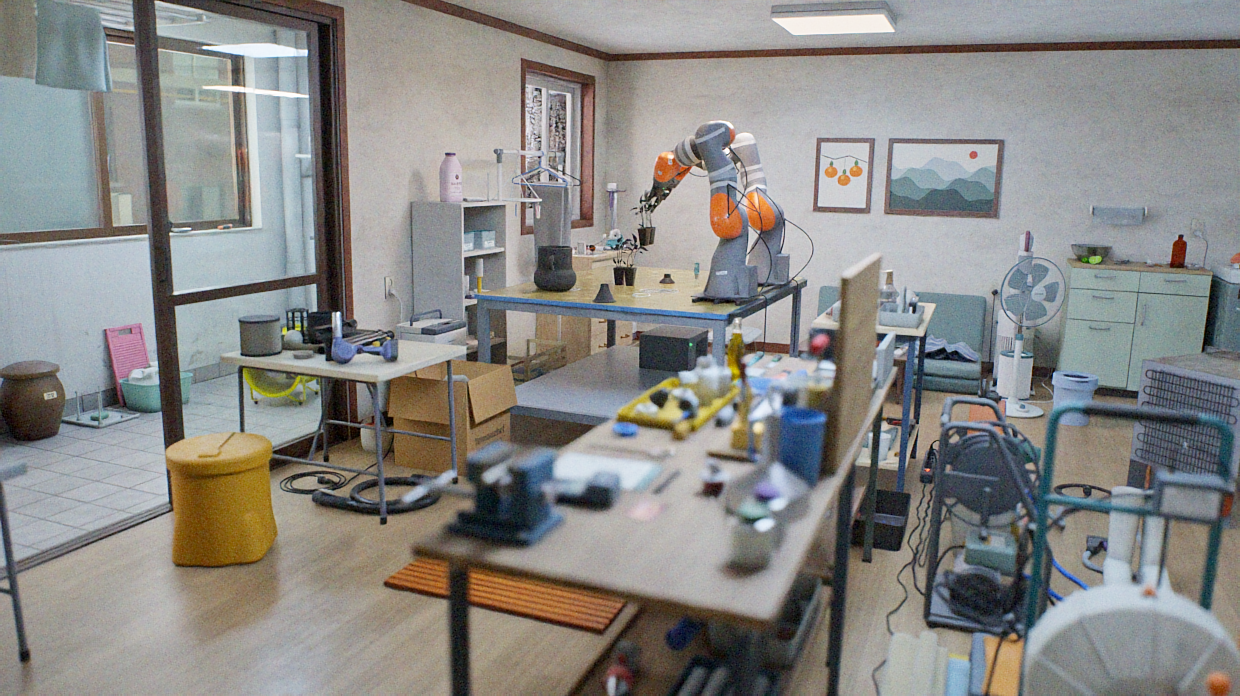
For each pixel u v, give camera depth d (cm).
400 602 291.9
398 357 369.6
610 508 160.2
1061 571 318.9
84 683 240.9
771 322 708.5
